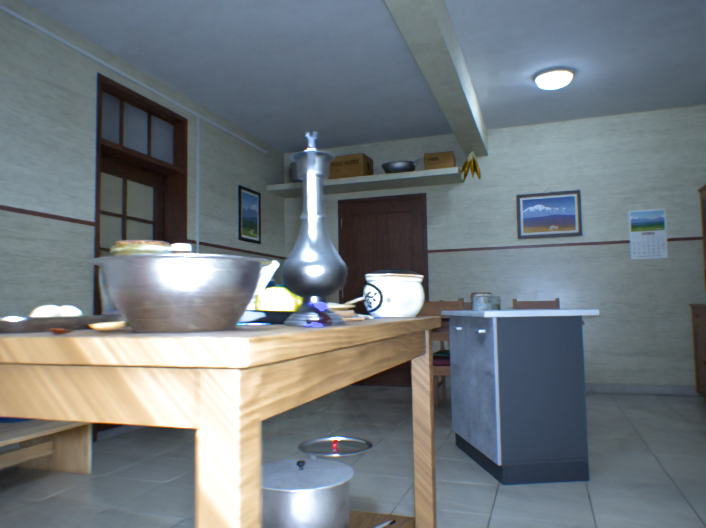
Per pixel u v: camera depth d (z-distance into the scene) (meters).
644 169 5.434
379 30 3.780
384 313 1.573
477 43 3.990
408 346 1.452
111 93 4.163
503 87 4.802
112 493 2.678
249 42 3.920
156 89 4.501
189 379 0.661
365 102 5.100
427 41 3.360
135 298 0.740
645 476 2.804
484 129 5.606
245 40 3.889
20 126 3.304
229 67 4.318
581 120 5.649
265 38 3.866
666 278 5.315
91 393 0.707
